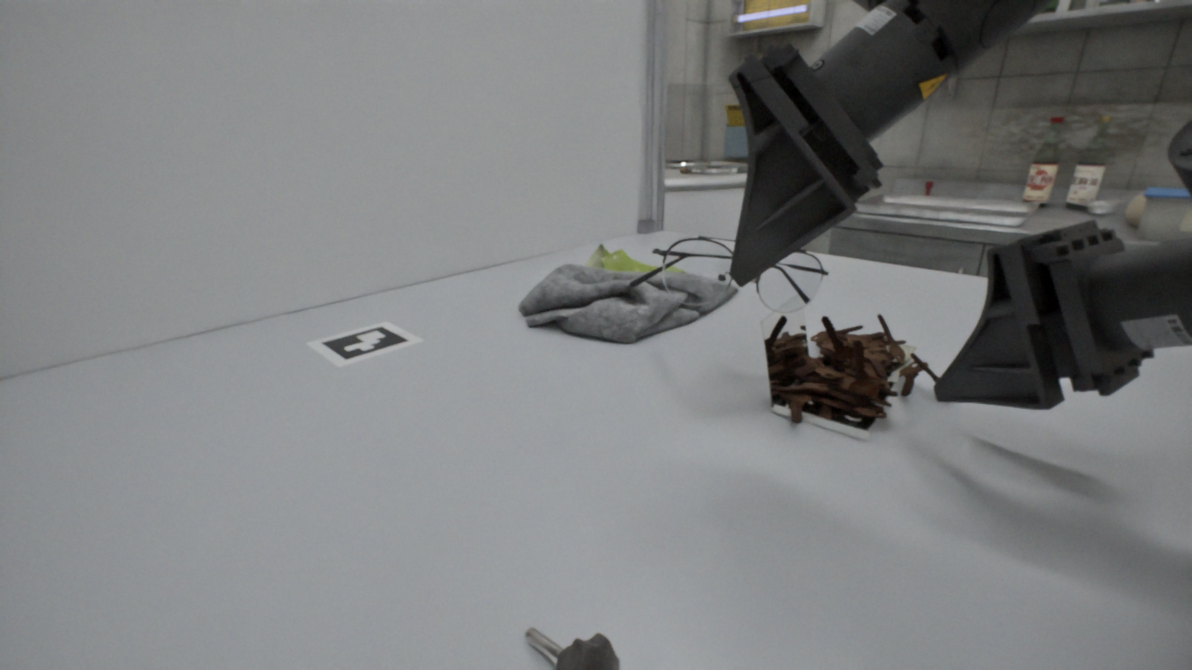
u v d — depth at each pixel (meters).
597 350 0.584
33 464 0.402
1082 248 0.308
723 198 1.777
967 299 0.723
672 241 1.111
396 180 0.784
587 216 1.080
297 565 0.304
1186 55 1.505
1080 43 1.644
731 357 0.560
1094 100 1.656
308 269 0.727
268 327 0.671
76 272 0.564
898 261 1.599
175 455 0.409
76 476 0.387
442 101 0.805
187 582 0.294
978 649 0.248
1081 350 0.302
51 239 0.545
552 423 0.443
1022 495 0.348
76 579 0.297
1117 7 1.386
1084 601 0.272
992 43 0.273
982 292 0.751
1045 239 0.321
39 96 0.516
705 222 1.790
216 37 0.600
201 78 0.599
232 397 0.497
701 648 0.251
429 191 0.825
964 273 1.489
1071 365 0.361
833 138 0.305
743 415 0.449
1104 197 1.664
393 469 0.388
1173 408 0.447
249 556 0.311
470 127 0.848
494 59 0.850
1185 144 0.238
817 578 0.288
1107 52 1.609
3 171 0.511
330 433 0.435
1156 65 1.549
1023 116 1.782
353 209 0.751
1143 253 0.290
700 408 0.462
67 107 0.531
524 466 0.388
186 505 0.354
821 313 0.682
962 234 1.462
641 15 1.053
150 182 0.589
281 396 0.497
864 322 0.649
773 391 0.452
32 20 0.502
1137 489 0.352
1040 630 0.257
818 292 0.765
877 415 0.424
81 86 0.535
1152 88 1.566
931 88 0.284
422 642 0.257
